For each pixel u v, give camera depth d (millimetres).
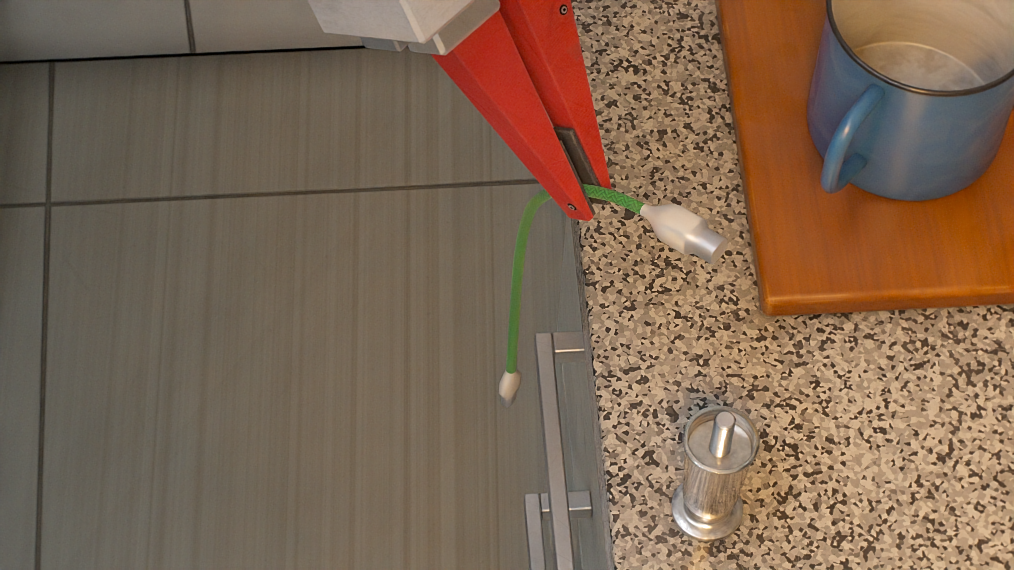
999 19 1015
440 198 2096
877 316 1008
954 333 1004
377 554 1918
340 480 1951
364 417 1982
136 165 2106
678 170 1044
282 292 2042
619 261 1019
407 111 2142
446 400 1992
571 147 858
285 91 2151
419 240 2073
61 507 1933
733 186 1040
